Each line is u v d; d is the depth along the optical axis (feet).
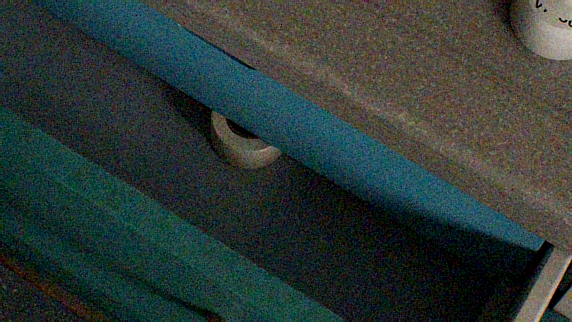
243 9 1.983
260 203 2.364
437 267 2.336
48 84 2.443
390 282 2.313
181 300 2.068
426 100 1.935
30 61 2.464
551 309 2.442
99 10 2.295
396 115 1.924
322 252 2.329
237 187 2.376
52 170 1.943
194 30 2.060
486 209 2.054
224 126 2.346
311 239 2.339
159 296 2.125
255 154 2.337
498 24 2.016
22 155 1.950
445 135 1.909
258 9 1.986
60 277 4.217
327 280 2.303
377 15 2.002
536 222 1.918
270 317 1.870
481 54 1.985
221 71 2.207
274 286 1.886
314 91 1.991
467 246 2.203
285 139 2.280
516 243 2.089
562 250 2.063
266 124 2.275
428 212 2.184
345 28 1.984
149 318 2.280
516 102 1.948
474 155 1.899
